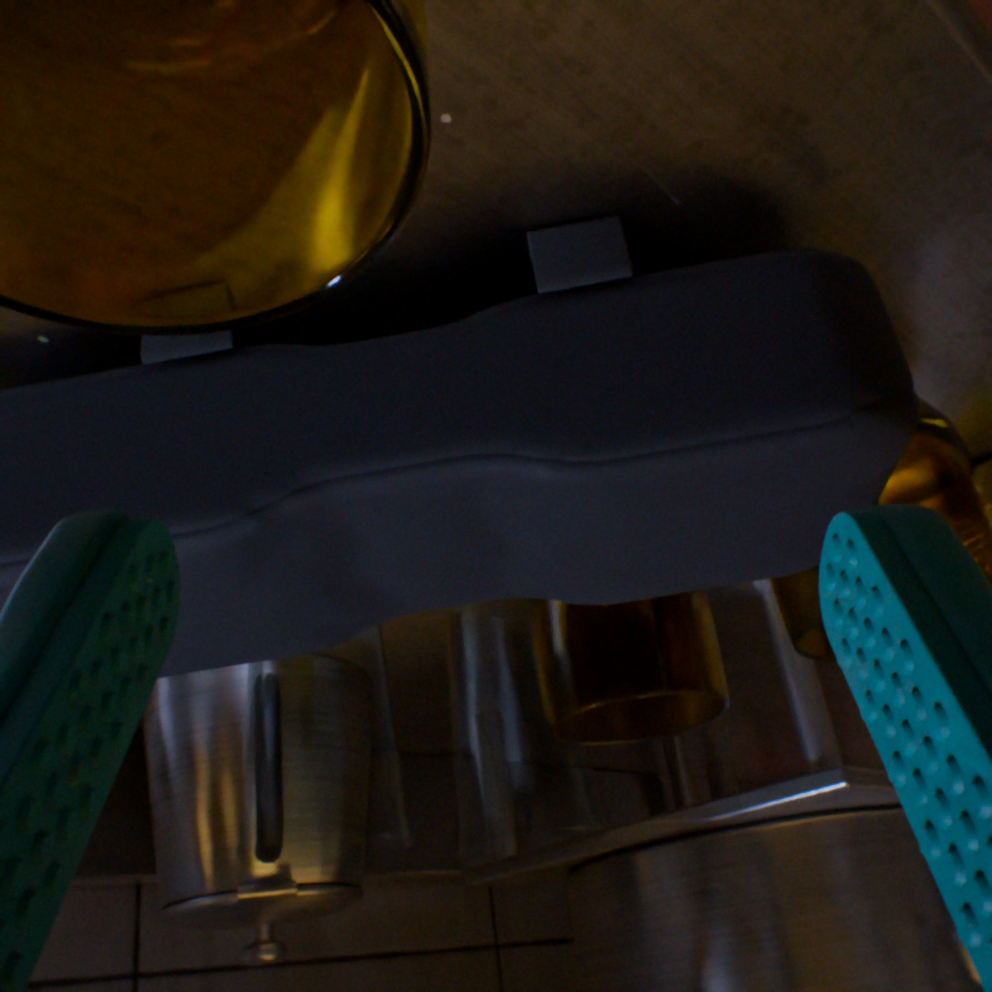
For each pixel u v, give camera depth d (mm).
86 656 92
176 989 597
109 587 98
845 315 244
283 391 252
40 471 249
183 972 604
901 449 246
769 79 231
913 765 92
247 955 514
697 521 257
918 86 239
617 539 263
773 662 668
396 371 250
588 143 242
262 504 239
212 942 624
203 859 487
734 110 238
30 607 95
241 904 479
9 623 94
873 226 283
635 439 234
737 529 265
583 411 238
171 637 116
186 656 297
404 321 294
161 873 505
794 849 522
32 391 263
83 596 97
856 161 259
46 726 84
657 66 224
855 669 104
